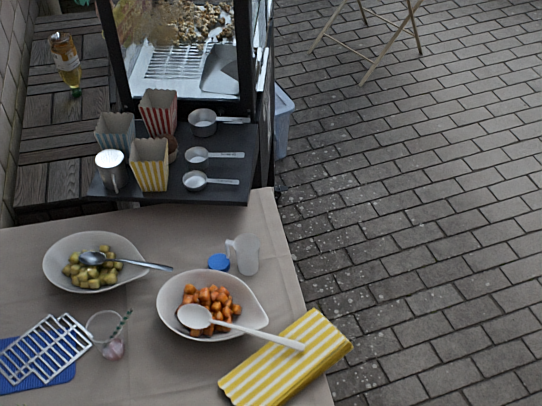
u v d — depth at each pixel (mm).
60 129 2182
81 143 2128
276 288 1312
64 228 1442
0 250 1399
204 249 1390
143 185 1399
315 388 1153
